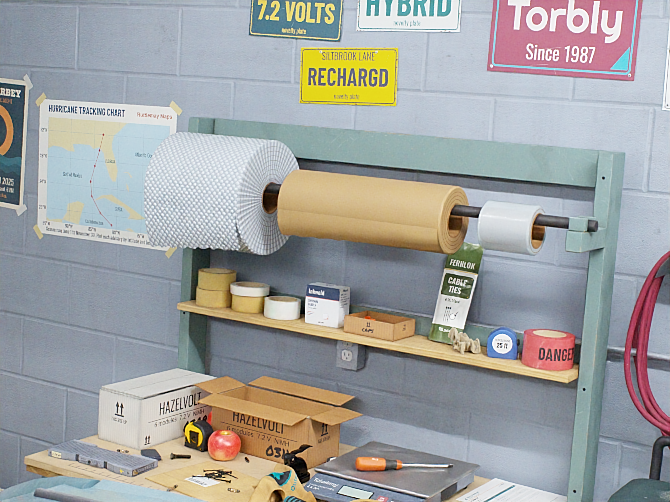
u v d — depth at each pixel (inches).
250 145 120.97
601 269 110.06
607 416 115.92
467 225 114.97
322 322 125.75
